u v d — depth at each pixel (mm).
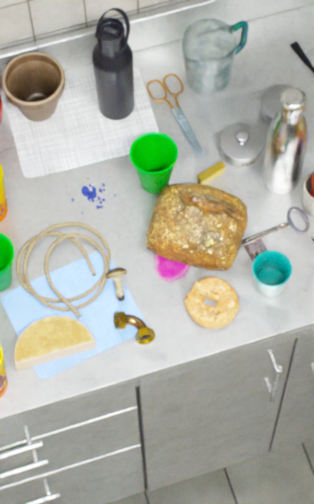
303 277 1999
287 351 2100
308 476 2756
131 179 2092
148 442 2317
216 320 1933
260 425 2457
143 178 2016
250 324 1961
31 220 2057
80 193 2080
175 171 2098
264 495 2737
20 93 2141
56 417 2026
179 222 1959
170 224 1964
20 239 2040
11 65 2089
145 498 2738
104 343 1946
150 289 1993
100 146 2122
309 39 2226
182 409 2203
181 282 1998
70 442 2167
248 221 2050
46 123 2146
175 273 2005
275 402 2348
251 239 2020
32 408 1900
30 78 2138
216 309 1946
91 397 1941
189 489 2747
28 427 2026
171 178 2092
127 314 1948
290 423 2514
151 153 2054
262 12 2237
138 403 2163
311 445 2790
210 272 2006
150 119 2147
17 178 2097
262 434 2522
